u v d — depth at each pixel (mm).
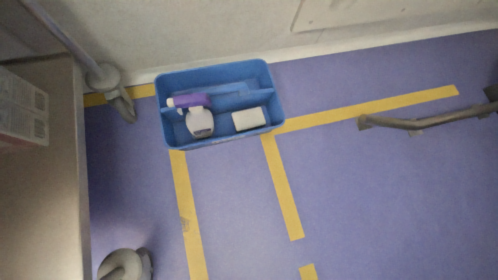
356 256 661
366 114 767
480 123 861
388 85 871
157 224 631
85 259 367
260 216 668
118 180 656
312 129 776
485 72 948
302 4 617
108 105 724
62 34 411
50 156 415
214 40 690
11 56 535
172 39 640
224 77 758
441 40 978
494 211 754
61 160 415
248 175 702
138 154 686
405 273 661
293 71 843
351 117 806
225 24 637
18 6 446
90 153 672
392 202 725
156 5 523
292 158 735
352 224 689
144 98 745
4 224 374
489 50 993
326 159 747
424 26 929
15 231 372
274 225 664
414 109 849
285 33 744
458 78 920
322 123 786
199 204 660
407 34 952
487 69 955
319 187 714
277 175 710
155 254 607
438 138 820
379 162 764
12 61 457
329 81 847
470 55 969
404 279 656
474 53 976
